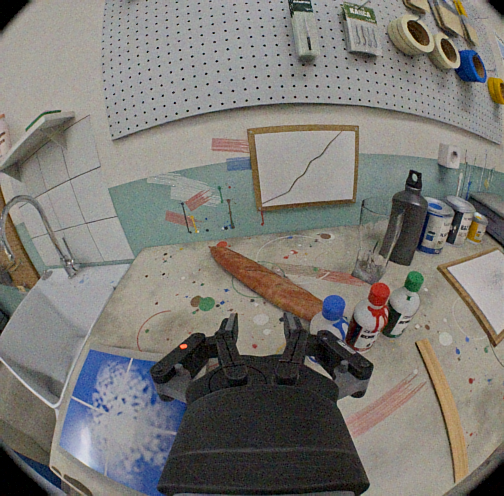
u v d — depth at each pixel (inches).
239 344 11.07
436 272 13.14
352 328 8.97
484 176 17.35
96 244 21.60
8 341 10.51
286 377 3.47
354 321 8.72
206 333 11.89
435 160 17.13
